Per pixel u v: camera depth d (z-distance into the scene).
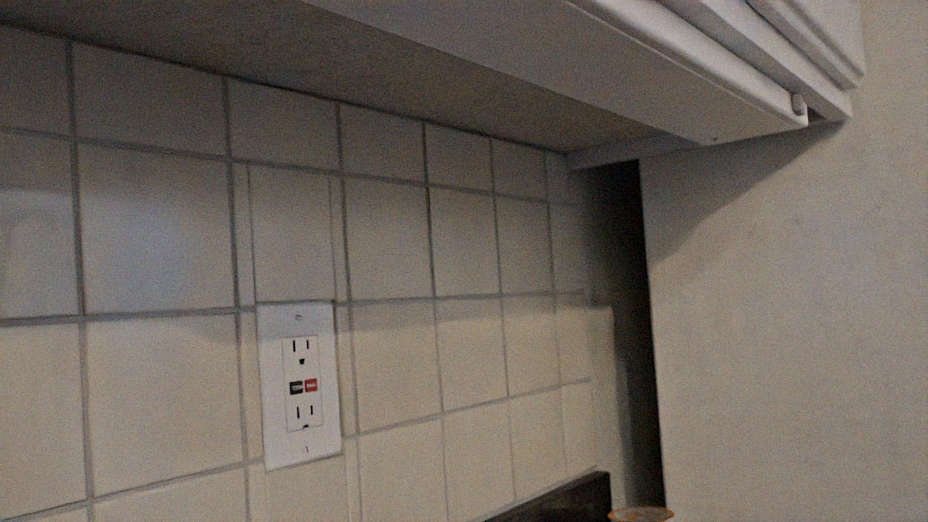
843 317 0.728
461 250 0.706
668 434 0.837
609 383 0.932
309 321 0.555
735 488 0.793
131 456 0.440
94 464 0.423
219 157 0.506
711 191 0.804
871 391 0.714
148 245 0.459
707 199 0.807
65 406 0.413
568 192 0.876
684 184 0.822
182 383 0.470
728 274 0.795
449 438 0.671
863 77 0.715
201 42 0.455
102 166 0.440
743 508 0.789
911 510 0.696
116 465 0.433
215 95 0.505
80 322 0.425
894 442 0.703
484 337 0.724
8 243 0.396
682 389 0.827
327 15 0.427
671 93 0.490
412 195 0.656
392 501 0.608
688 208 0.820
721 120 0.578
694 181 0.816
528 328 0.787
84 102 0.434
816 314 0.743
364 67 0.523
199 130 0.493
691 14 0.416
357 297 0.595
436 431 0.658
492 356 0.732
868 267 0.714
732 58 0.481
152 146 0.466
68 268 0.420
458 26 0.351
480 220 0.734
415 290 0.650
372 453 0.595
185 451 0.468
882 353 0.708
